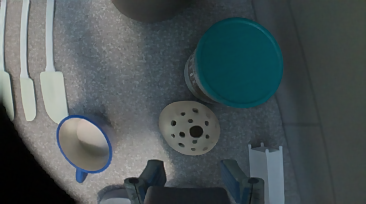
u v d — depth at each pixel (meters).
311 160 0.333
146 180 0.115
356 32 0.265
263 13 0.456
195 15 0.428
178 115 0.260
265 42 0.314
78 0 0.346
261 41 0.312
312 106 0.338
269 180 0.288
